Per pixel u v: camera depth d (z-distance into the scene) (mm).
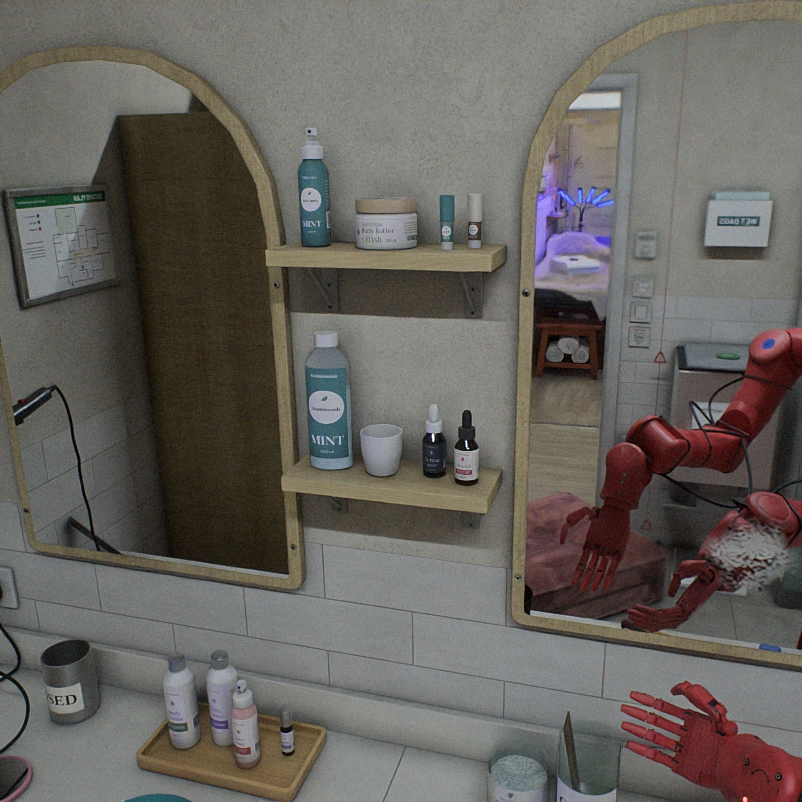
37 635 1503
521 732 1241
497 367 1095
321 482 1104
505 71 980
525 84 978
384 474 1110
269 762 1276
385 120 1041
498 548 1176
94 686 1400
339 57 1034
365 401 1169
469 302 1056
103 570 1421
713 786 908
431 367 1123
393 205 980
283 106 1075
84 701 1380
